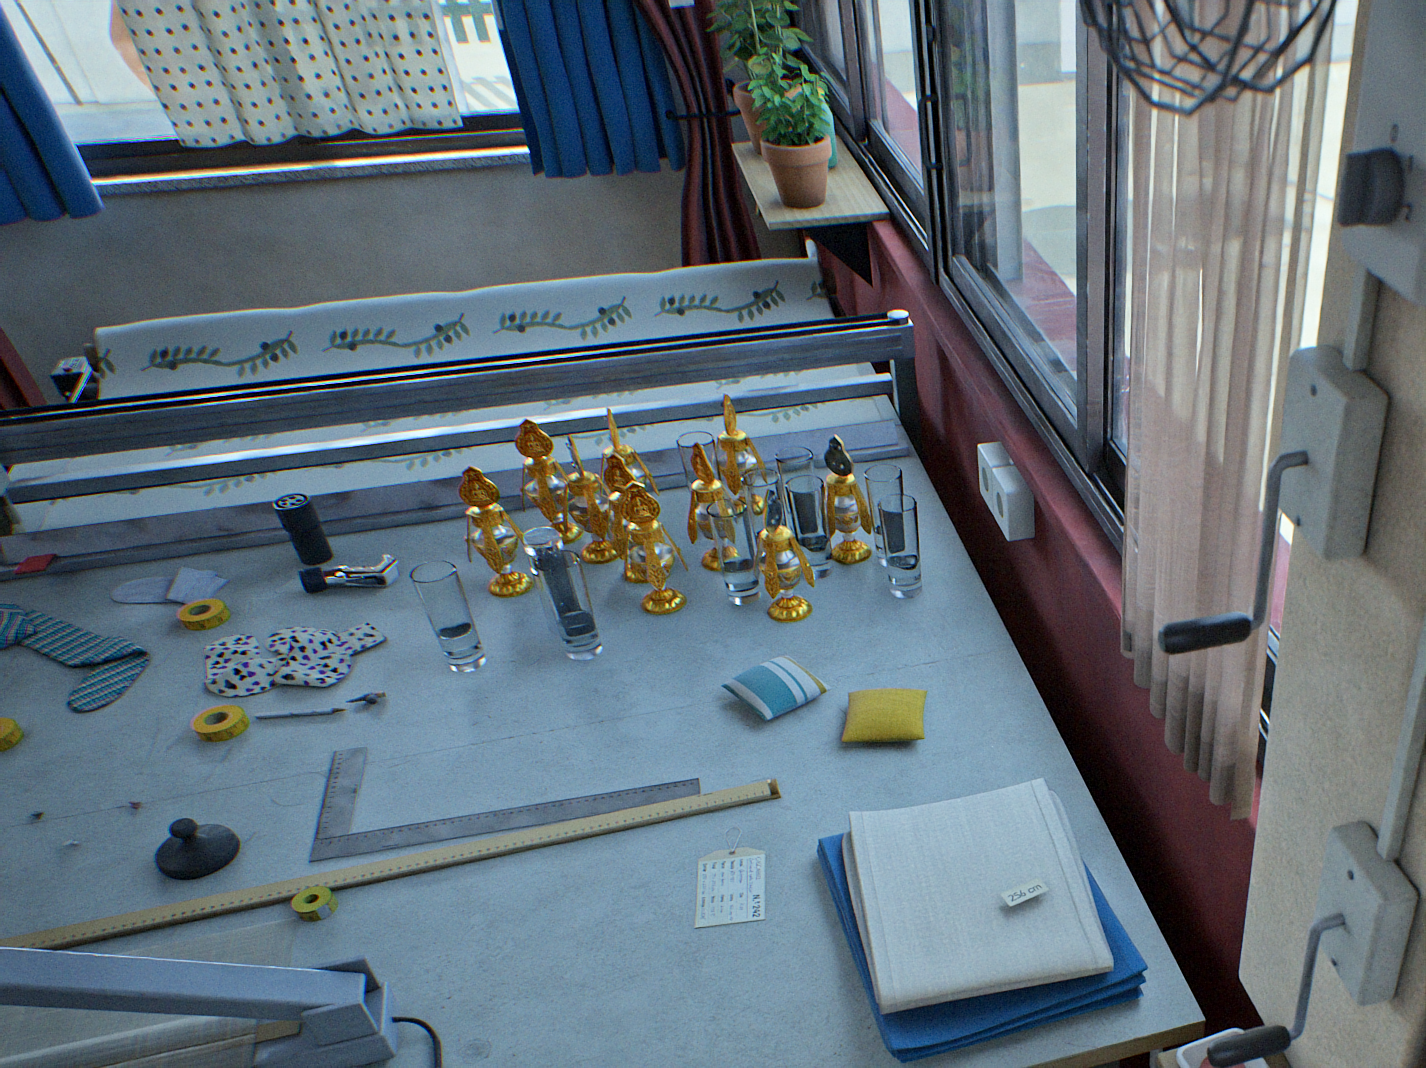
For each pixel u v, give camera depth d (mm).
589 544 2112
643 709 1819
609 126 3537
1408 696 883
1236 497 1086
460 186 3674
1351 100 815
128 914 1509
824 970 1471
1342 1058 1161
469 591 2033
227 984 1278
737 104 2911
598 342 2720
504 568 2016
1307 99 859
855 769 1731
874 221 2722
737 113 3524
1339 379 855
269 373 2575
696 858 1602
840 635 1960
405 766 1722
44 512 2192
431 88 3479
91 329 3613
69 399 2526
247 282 3659
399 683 1856
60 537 2050
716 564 2084
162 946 1483
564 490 2033
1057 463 1944
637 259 3941
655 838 1627
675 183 3842
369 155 3592
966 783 1713
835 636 1958
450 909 1532
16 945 1471
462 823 1638
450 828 1631
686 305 2800
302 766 1719
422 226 3707
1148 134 1120
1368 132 722
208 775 1703
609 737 1773
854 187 2827
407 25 3380
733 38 2788
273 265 3653
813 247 3185
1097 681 1855
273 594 2019
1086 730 1973
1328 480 878
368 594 2023
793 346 2350
